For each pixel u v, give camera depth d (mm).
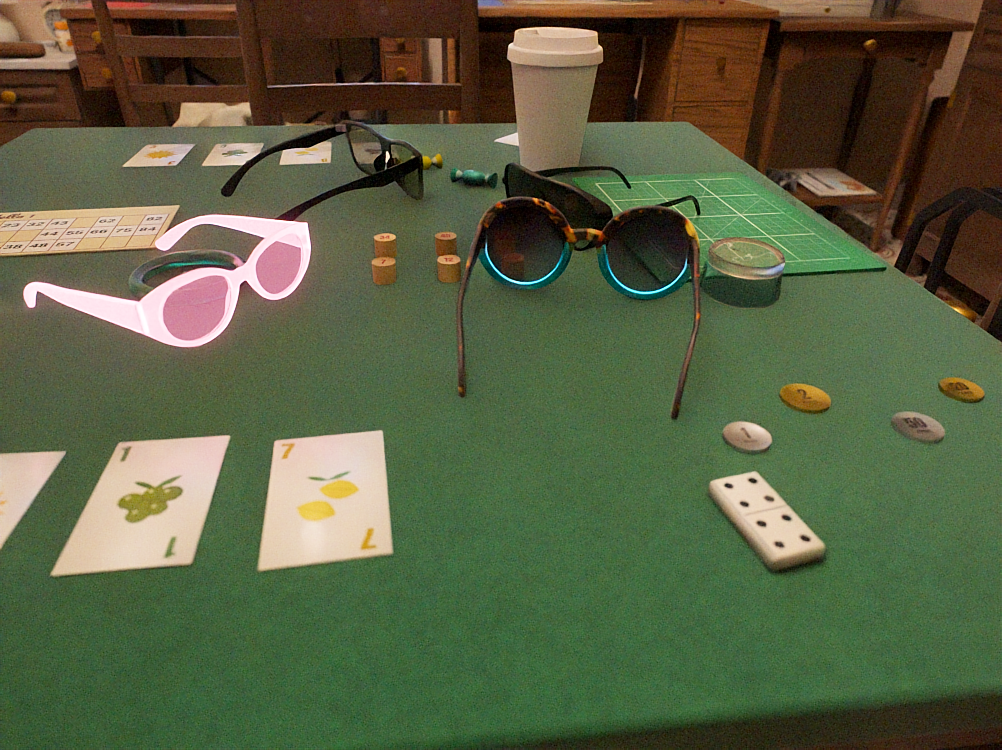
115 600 262
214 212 608
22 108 2036
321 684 234
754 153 2726
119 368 396
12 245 535
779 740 237
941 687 238
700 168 744
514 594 267
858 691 236
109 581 269
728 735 232
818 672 241
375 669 239
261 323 443
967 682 239
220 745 217
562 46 639
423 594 266
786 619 260
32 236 550
